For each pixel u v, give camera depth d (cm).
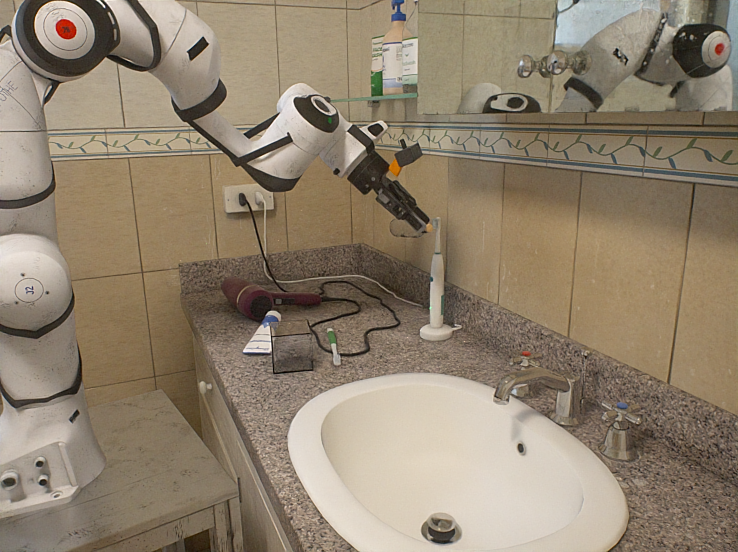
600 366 94.4
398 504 93.8
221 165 159.8
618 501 71.4
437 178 137.3
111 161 148.9
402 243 157.8
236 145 99.5
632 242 88.1
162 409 113.6
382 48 132.3
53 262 77.3
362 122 171.8
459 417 101.6
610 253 92.3
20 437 85.3
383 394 102.6
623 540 66.4
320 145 101.5
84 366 158.1
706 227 76.9
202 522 87.5
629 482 76.7
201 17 149.3
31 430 85.7
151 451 99.4
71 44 73.2
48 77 80.4
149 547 83.6
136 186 152.6
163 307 162.6
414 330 131.6
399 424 104.2
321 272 176.6
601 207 92.8
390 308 144.8
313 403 97.1
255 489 103.0
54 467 87.2
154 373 166.3
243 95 157.7
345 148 107.1
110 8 78.0
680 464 80.3
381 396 102.5
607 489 73.6
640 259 87.2
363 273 179.3
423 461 103.1
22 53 76.4
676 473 78.4
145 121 149.8
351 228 179.6
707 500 72.9
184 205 158.4
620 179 88.8
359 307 145.9
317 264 175.5
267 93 160.1
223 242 164.9
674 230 81.3
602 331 95.8
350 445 99.7
